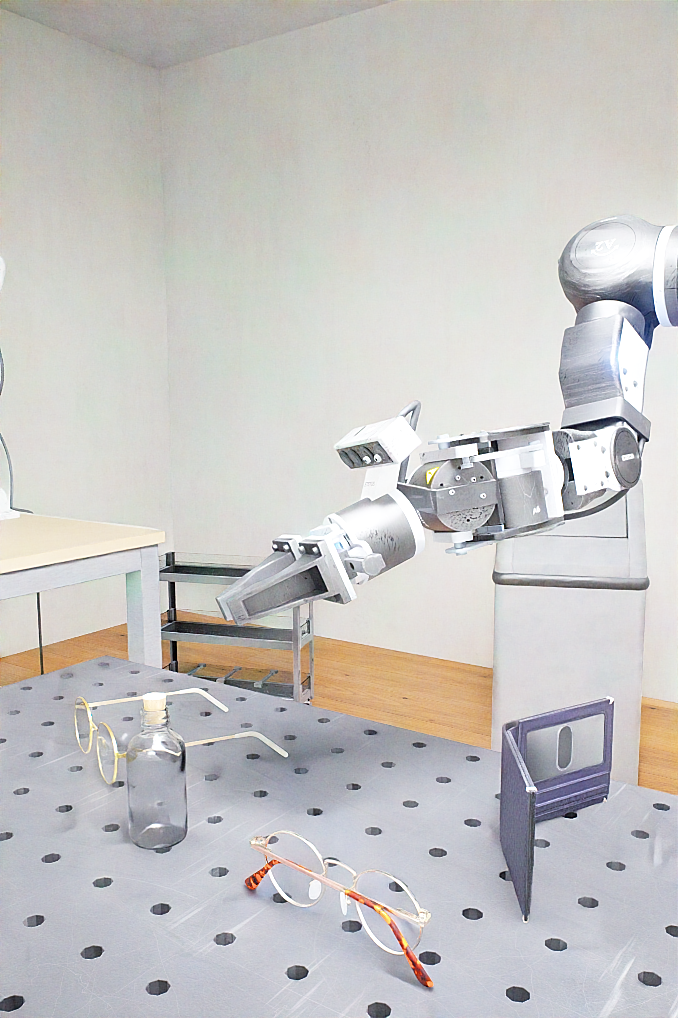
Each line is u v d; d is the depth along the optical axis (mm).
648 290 876
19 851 601
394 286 3515
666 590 3052
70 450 3838
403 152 3424
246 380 4000
